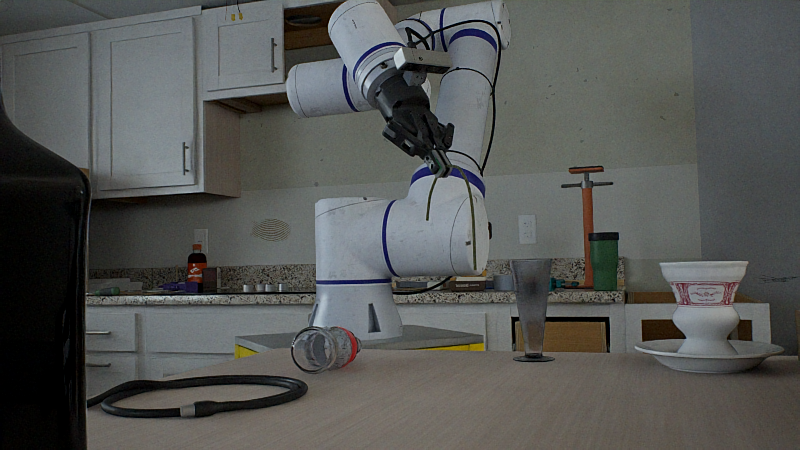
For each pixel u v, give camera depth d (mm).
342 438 523
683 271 791
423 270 1407
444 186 1413
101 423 594
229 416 610
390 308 1464
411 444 501
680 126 2681
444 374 809
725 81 2639
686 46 2686
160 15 3054
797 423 536
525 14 2881
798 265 2539
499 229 2876
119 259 3441
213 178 3043
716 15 2658
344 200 1440
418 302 2281
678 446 479
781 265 2556
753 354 739
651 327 2648
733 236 2608
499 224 2877
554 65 2836
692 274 784
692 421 551
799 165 2552
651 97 2717
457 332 1518
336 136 3115
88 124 3135
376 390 718
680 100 2685
